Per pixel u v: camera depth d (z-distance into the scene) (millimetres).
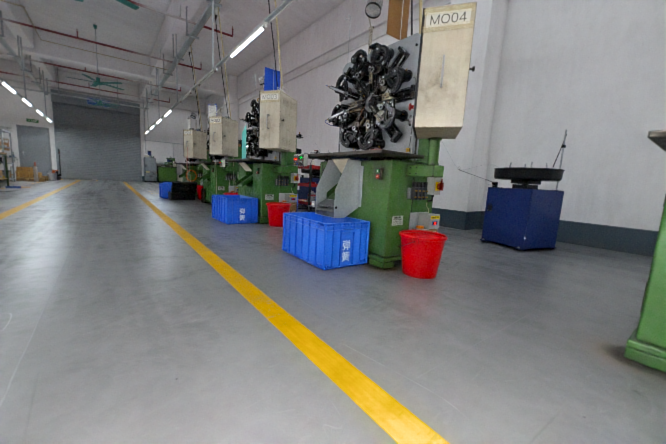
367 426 736
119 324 1152
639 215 3093
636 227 3114
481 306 1521
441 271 2104
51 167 12763
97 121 13431
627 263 2678
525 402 850
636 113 3081
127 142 14188
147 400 780
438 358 1042
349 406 798
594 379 974
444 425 752
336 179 2432
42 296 1359
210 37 8666
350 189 2222
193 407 765
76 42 9167
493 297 1656
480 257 2594
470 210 4208
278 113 3202
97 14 7730
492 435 730
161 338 1071
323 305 1427
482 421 772
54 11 7706
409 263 1927
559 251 3051
